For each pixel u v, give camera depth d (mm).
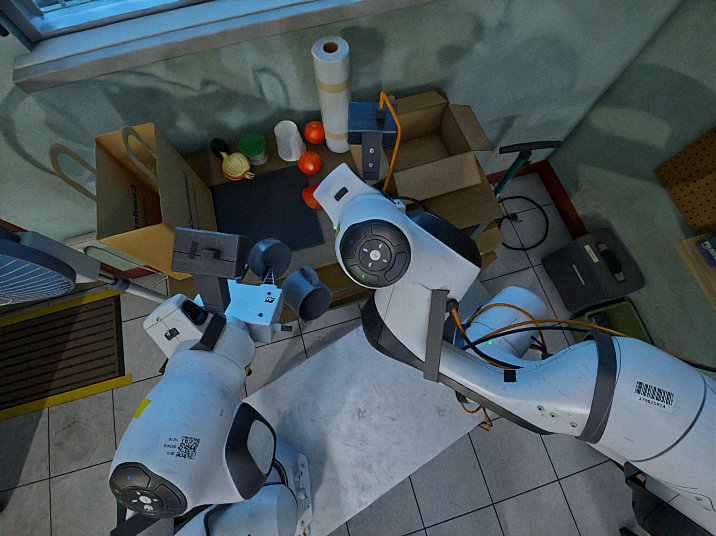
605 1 861
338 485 824
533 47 949
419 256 315
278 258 551
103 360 1476
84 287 1542
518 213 1707
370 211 314
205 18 620
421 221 345
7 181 851
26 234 694
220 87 790
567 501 1297
